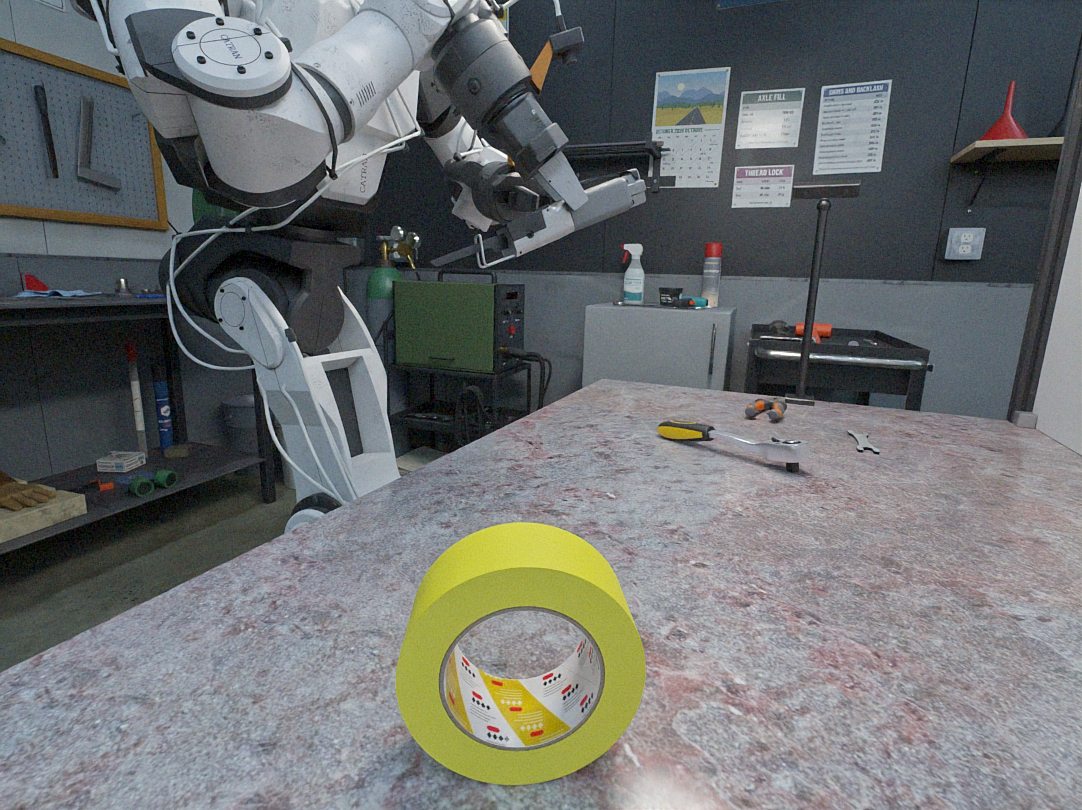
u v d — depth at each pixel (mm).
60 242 2097
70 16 2056
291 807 268
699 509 634
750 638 406
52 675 349
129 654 369
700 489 696
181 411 2498
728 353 1914
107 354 2288
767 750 309
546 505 632
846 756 306
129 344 2194
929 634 417
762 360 1594
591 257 2396
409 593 450
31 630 1517
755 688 356
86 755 293
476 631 404
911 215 1965
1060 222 1018
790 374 1575
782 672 371
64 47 2048
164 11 417
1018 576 506
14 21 1908
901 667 380
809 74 1995
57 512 1693
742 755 305
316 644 385
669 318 1874
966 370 1991
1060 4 1730
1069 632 425
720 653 388
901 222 1979
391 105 750
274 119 427
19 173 1944
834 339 1949
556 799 276
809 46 1980
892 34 1891
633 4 2157
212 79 391
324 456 784
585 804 274
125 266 2319
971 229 1867
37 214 1994
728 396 1274
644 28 2158
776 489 703
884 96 1928
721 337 1826
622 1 2169
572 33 593
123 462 2111
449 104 928
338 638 392
